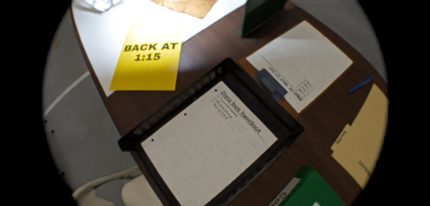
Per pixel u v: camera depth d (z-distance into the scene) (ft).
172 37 1.643
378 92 1.296
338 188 1.053
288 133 1.224
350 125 1.218
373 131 1.171
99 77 1.533
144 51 1.601
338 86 1.352
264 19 1.615
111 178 1.644
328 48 1.492
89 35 1.782
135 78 1.490
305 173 1.002
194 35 1.652
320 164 1.133
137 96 1.435
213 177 1.143
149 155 1.225
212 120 1.297
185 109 1.346
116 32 1.749
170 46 1.601
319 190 0.943
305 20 1.642
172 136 1.270
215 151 1.209
